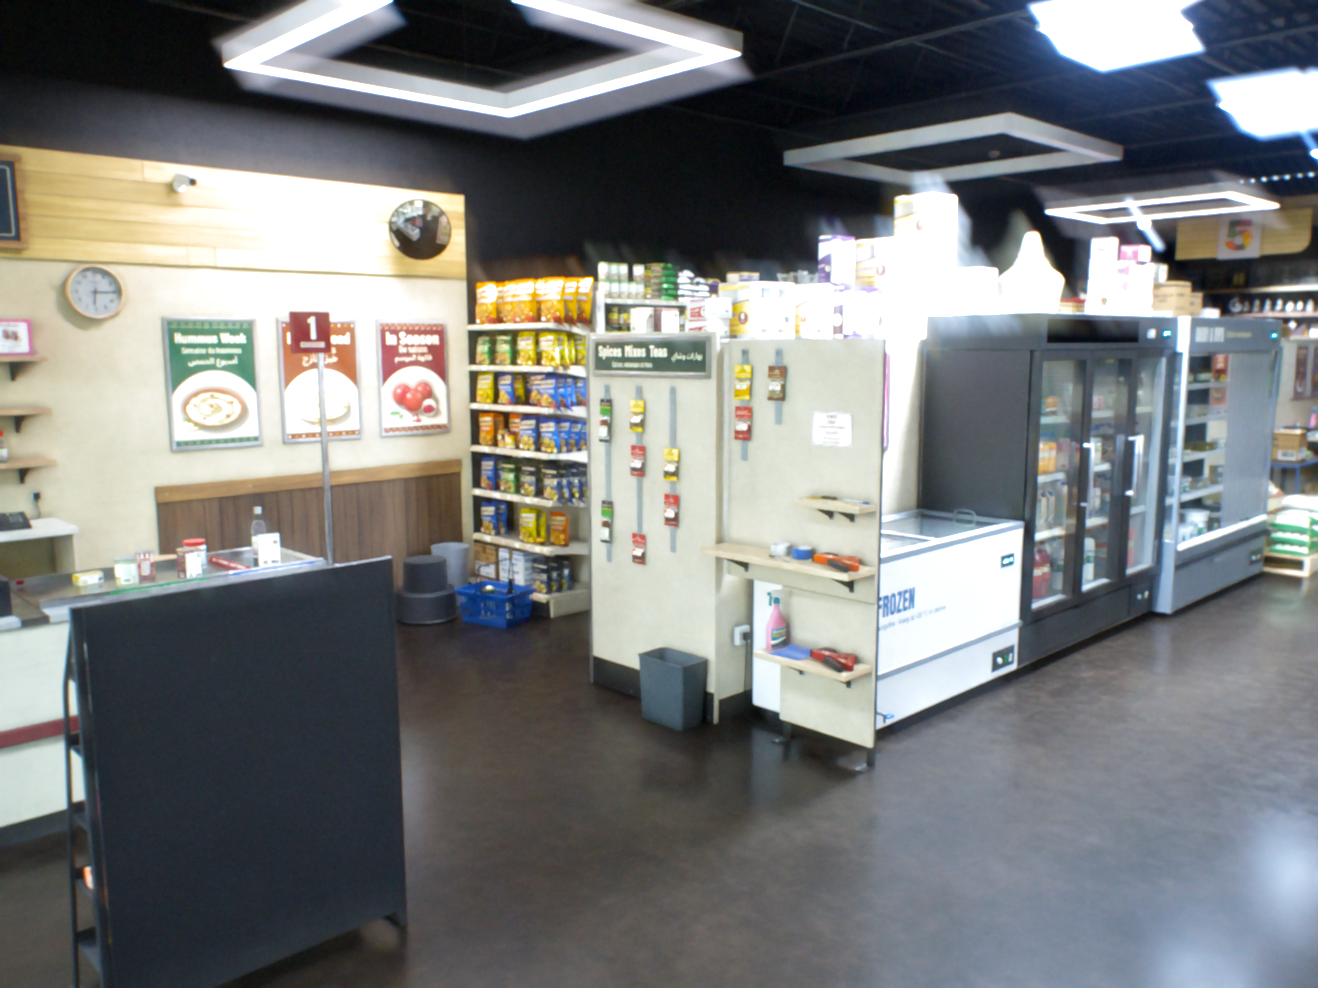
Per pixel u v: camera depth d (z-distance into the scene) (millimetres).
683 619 5239
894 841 3941
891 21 7829
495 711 5366
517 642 6612
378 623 3211
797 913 3446
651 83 8672
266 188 6553
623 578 5535
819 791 4385
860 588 4541
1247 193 10806
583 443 7258
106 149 5926
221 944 2968
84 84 5818
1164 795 4327
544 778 4532
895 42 6461
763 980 3084
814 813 4179
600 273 7241
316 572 3054
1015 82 7528
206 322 6393
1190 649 6380
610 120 8413
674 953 3223
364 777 3231
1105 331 6107
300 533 6944
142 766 2769
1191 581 7293
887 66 9101
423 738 5002
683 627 5245
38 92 5670
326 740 3130
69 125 5787
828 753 4791
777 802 4282
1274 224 13132
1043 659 6195
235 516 6636
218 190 6355
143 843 2791
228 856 2957
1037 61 8945
